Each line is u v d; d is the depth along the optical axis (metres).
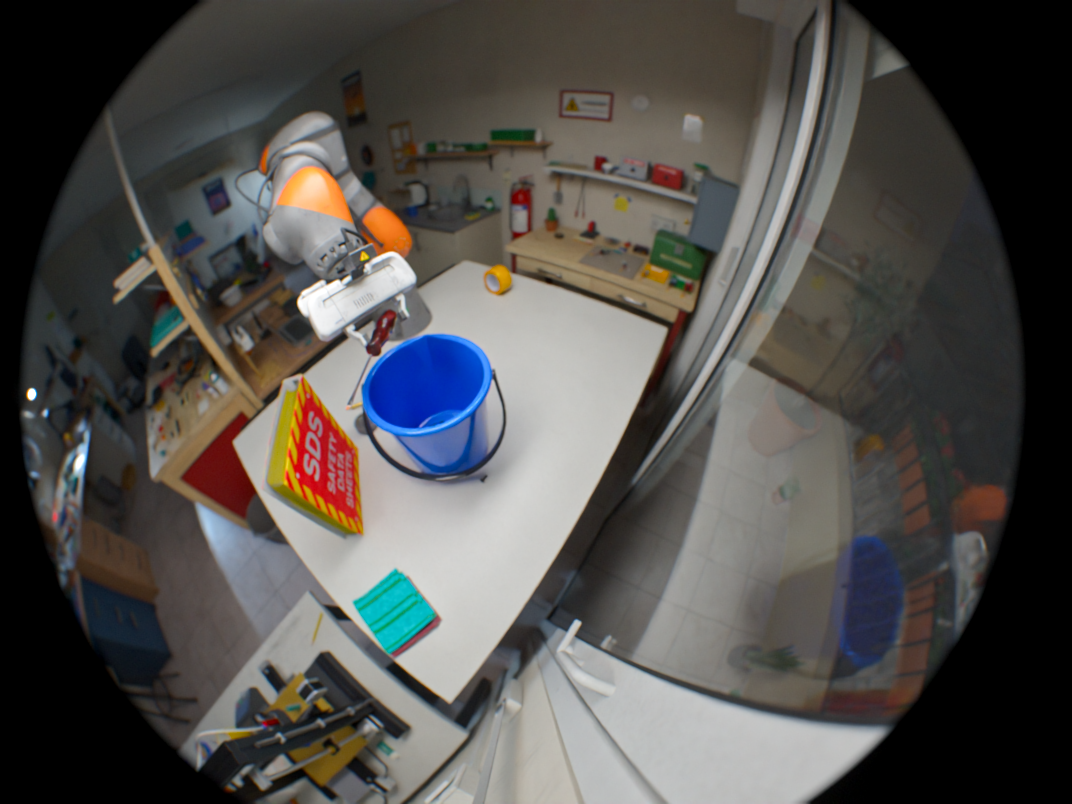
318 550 0.572
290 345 1.296
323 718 0.260
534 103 1.384
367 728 0.331
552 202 1.854
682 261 1.419
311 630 0.528
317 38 0.919
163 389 0.927
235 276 1.738
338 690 0.407
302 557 0.553
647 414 1.867
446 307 1.204
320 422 0.572
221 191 2.749
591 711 0.182
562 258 1.549
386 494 0.686
